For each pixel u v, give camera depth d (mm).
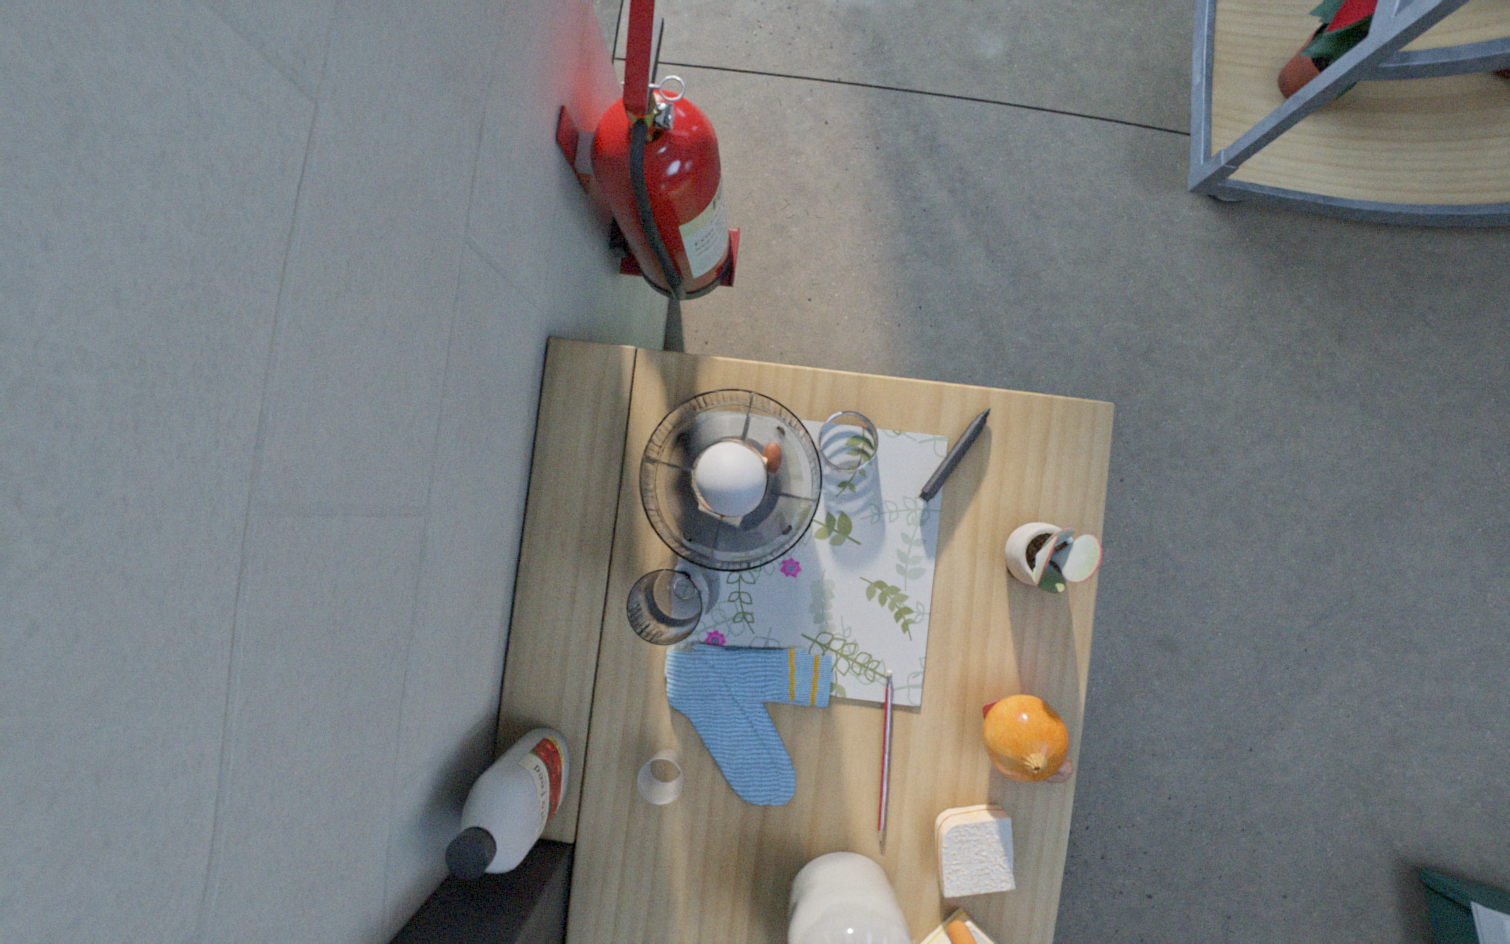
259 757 426
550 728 861
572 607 867
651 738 860
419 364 580
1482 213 1577
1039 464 873
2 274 260
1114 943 1707
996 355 1765
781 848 855
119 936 346
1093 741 1728
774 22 1800
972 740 860
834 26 1799
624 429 875
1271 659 1735
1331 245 1777
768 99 1791
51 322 274
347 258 464
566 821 856
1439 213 1577
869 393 877
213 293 350
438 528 650
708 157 857
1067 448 874
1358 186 1583
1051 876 853
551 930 795
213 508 370
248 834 420
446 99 564
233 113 345
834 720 861
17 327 264
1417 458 1754
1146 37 1799
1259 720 1729
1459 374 1763
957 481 872
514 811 686
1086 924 1709
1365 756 1724
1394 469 1753
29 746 290
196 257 336
